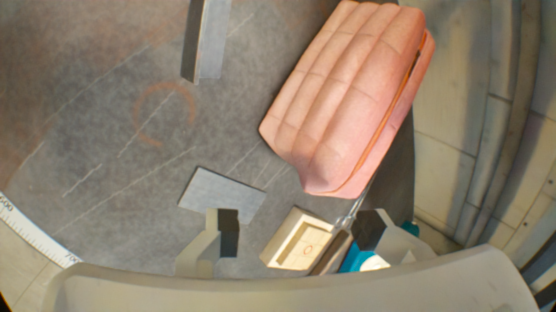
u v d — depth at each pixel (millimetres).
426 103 618
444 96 555
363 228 136
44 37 150
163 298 67
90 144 209
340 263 608
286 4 276
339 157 236
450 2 390
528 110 355
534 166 421
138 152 242
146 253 285
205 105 268
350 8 298
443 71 513
